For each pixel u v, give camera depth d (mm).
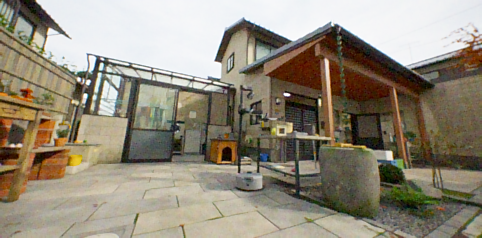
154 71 3787
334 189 1320
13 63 1829
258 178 1756
